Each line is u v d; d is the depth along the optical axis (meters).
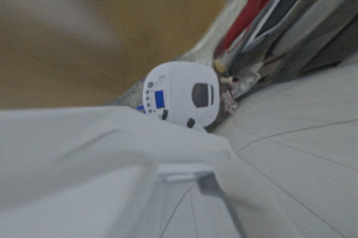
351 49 0.491
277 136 0.338
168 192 0.374
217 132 0.582
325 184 0.264
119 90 0.973
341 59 0.505
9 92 0.906
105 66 0.876
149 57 0.926
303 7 0.748
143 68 0.956
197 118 0.238
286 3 0.412
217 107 0.243
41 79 0.885
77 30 0.811
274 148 0.313
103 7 0.802
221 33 0.406
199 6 0.966
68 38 0.819
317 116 0.371
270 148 0.314
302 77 0.570
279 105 0.450
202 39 0.374
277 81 0.591
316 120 0.362
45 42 0.822
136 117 0.066
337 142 0.312
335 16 0.477
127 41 0.851
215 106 0.239
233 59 0.493
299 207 0.248
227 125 0.561
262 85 0.673
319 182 0.266
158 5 0.861
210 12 1.017
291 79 0.592
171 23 0.908
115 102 0.361
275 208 0.055
